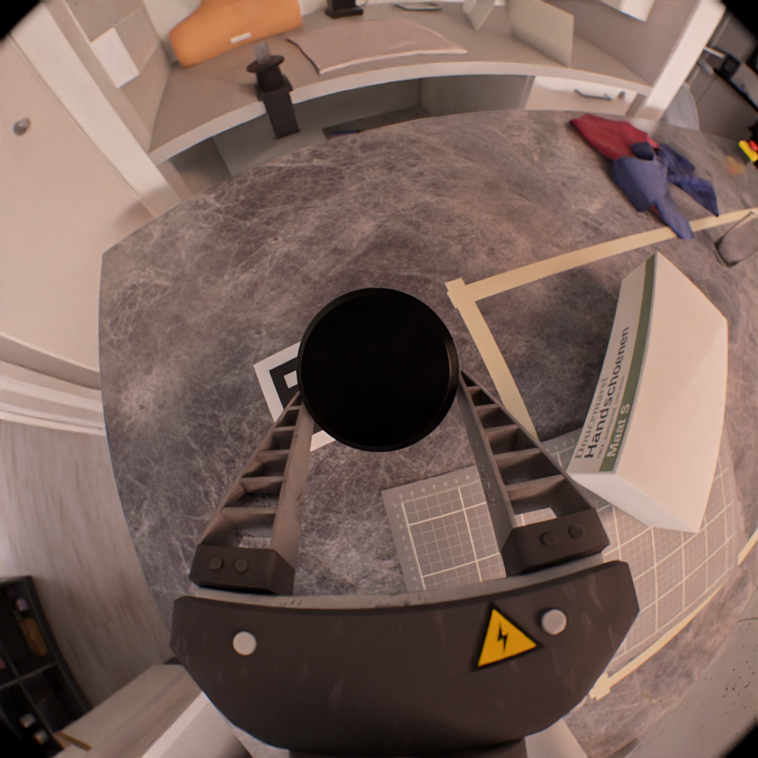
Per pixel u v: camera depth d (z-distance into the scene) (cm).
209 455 27.2
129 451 27.5
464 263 30.7
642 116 52.3
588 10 37.5
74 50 12.0
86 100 20.0
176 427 27.9
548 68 39.6
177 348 29.8
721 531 22.1
